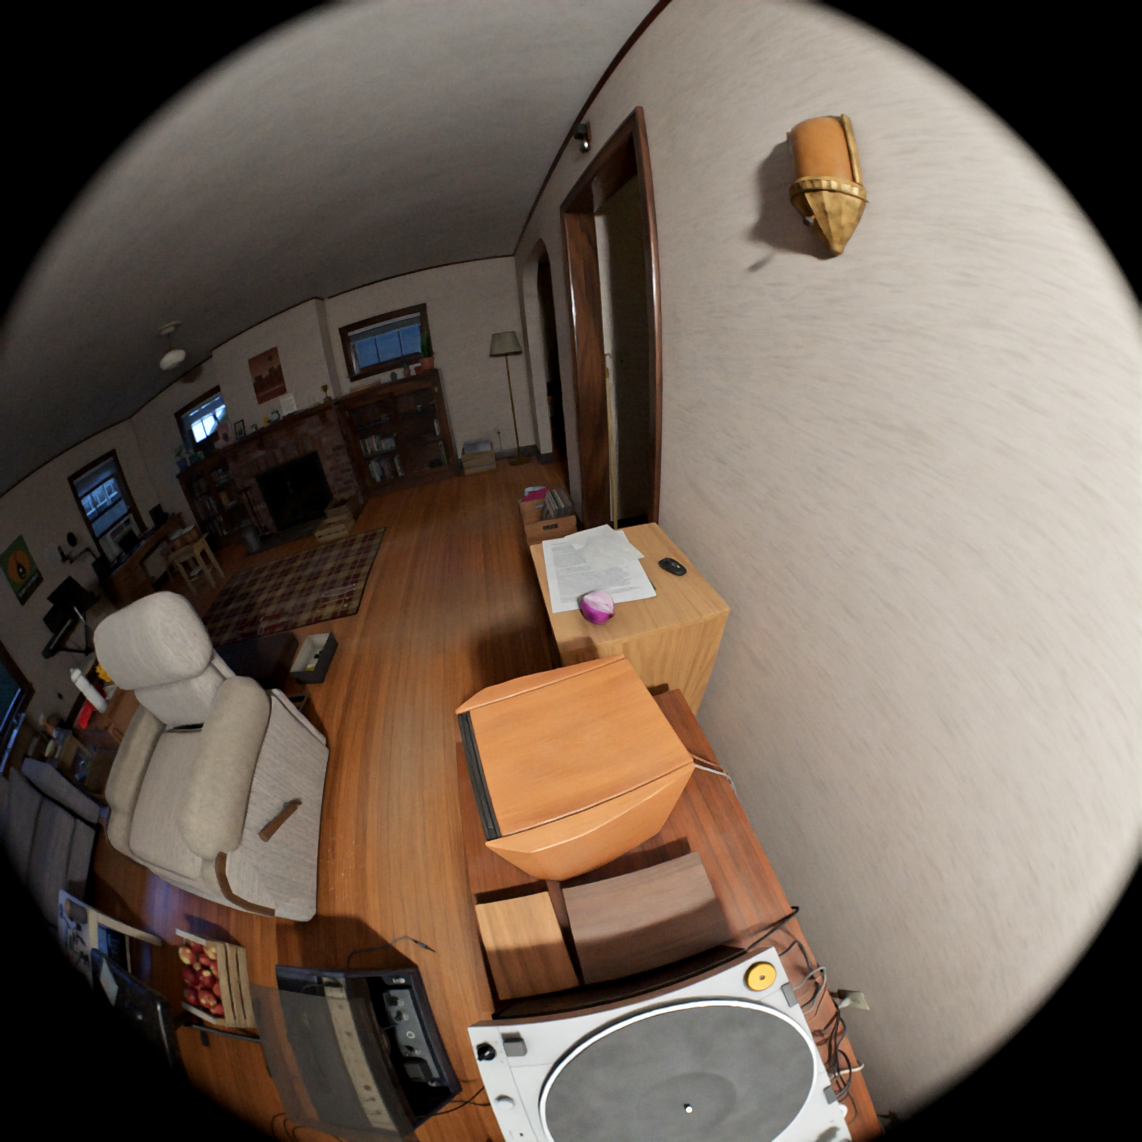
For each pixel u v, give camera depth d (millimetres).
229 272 925
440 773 1245
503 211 1598
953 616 283
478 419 3840
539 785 339
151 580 2388
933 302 181
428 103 367
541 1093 99
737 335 562
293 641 1791
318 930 652
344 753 1292
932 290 172
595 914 389
